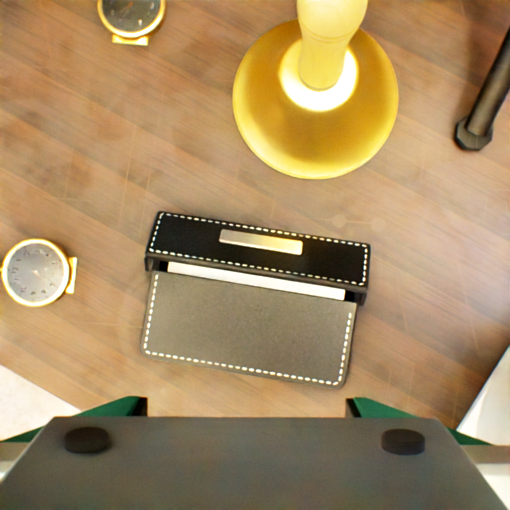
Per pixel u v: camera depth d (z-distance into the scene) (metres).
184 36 0.366
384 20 0.363
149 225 0.364
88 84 0.368
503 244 0.357
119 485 0.090
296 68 0.316
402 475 0.093
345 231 0.360
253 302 0.348
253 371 0.347
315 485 0.090
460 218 0.358
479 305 0.356
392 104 0.357
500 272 0.356
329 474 0.094
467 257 0.357
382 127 0.356
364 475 0.093
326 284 0.332
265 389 0.359
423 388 0.356
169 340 0.349
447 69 0.361
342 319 0.346
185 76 0.366
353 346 0.358
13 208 0.367
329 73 0.290
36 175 0.367
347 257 0.340
